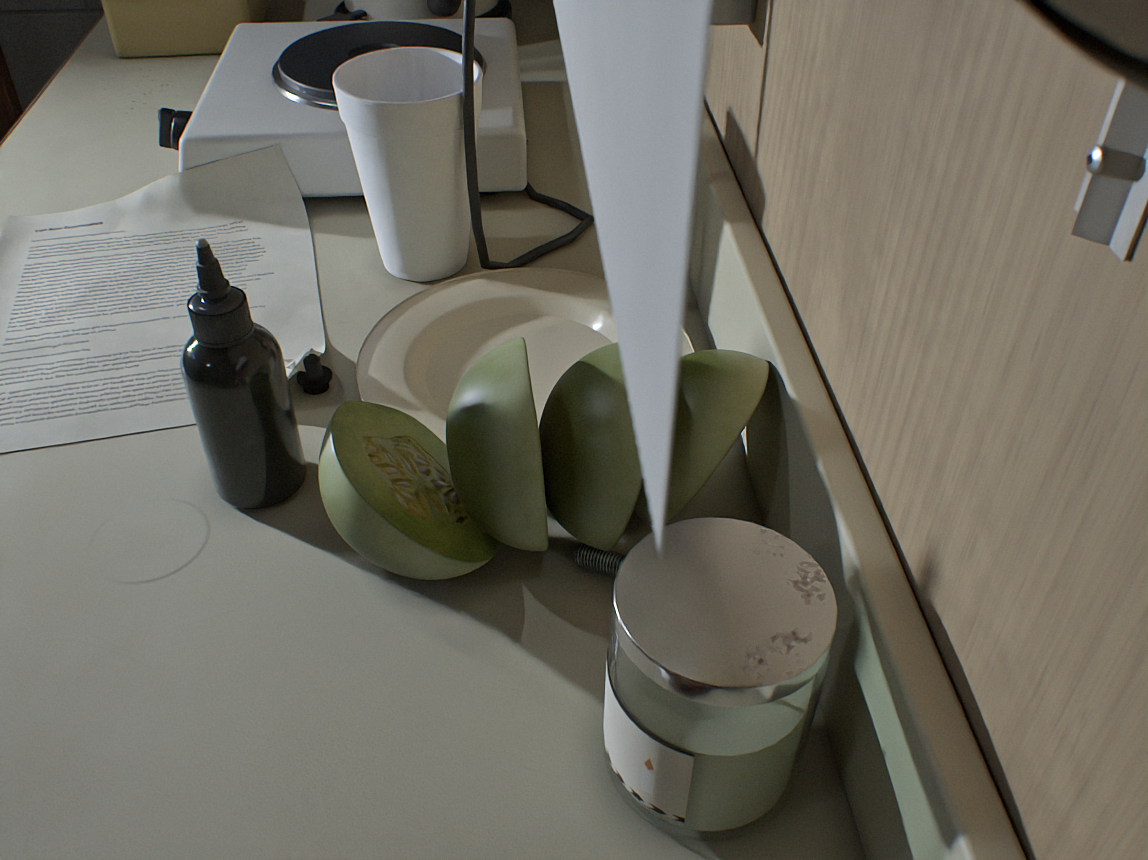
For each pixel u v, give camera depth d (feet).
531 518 1.487
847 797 1.360
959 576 1.136
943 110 1.124
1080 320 0.876
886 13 1.273
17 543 1.698
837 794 1.363
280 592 1.622
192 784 1.368
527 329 2.146
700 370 1.588
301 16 3.629
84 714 1.449
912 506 1.260
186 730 1.431
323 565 1.665
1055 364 0.919
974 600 1.101
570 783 1.373
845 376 1.487
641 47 0.390
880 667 1.208
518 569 1.662
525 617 1.587
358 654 1.532
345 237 2.461
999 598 1.044
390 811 1.341
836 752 1.390
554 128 2.933
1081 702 0.900
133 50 3.300
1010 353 1.000
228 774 1.380
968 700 1.126
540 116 2.995
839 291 1.497
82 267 2.346
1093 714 0.882
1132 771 0.828
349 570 1.658
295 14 3.644
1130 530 0.818
